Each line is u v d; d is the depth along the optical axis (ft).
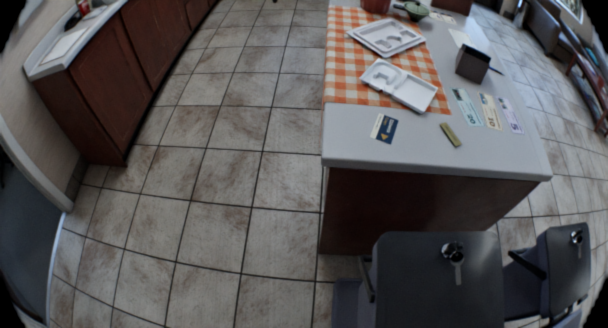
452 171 2.090
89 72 3.420
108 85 4.011
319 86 6.117
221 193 4.749
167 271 3.988
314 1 8.506
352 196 2.558
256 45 7.040
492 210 2.637
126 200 4.650
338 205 2.733
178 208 4.589
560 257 0.955
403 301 0.956
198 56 6.893
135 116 5.011
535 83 6.685
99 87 3.767
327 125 2.264
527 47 8.015
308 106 5.792
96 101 3.726
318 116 5.643
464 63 2.523
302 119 5.603
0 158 4.572
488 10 9.441
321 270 4.055
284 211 4.574
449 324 0.884
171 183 4.851
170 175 4.942
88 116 3.691
